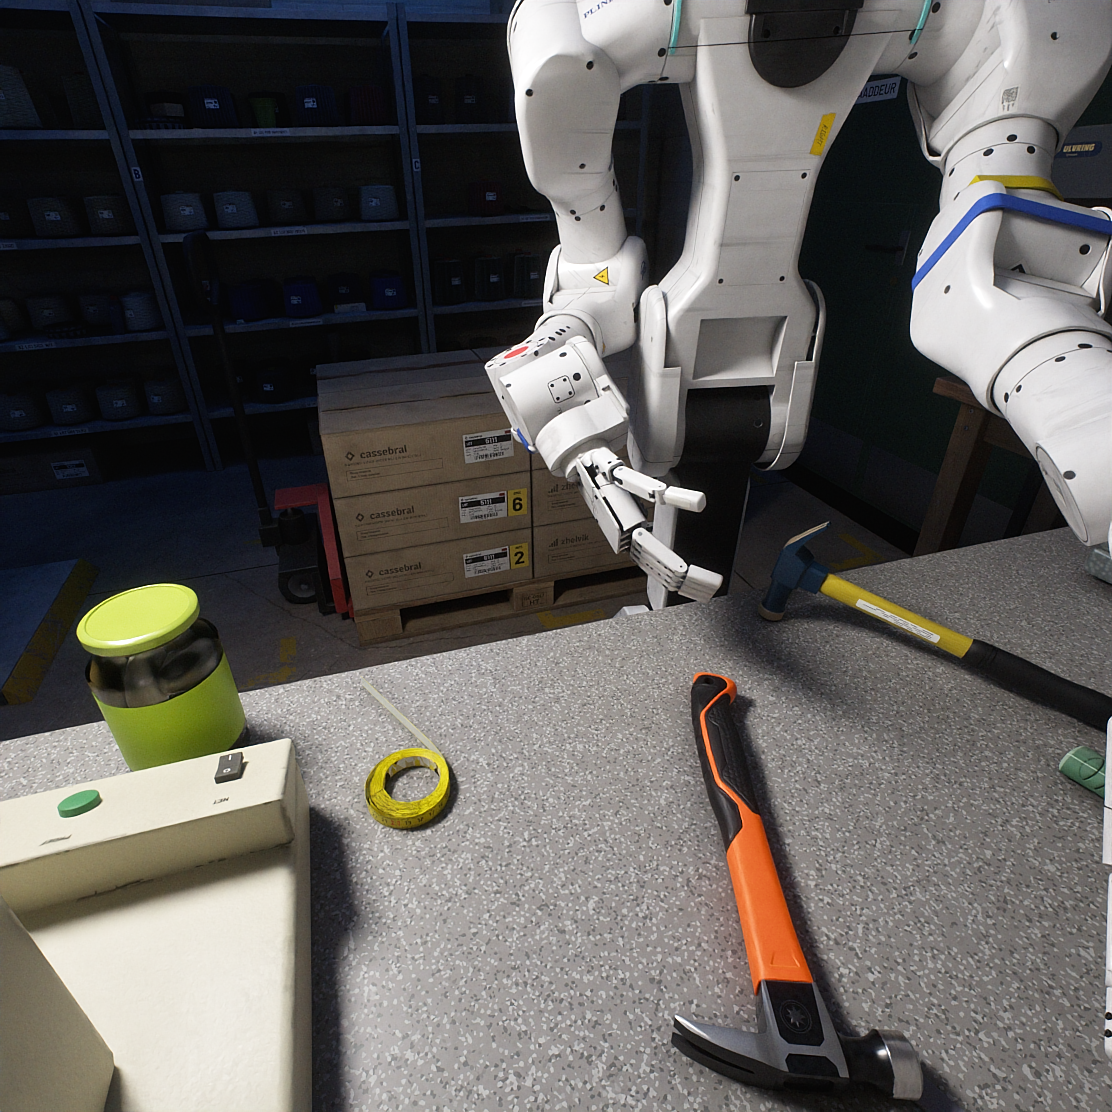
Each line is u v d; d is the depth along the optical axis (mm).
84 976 374
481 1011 404
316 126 2961
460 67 3446
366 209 3157
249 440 2113
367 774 567
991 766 552
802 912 450
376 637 2148
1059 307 496
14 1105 254
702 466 916
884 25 632
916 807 520
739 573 2460
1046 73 595
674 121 3590
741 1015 397
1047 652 676
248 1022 350
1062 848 487
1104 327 478
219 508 3099
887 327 2639
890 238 2556
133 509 3122
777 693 636
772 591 721
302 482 3330
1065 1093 364
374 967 428
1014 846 489
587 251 855
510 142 3678
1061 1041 384
